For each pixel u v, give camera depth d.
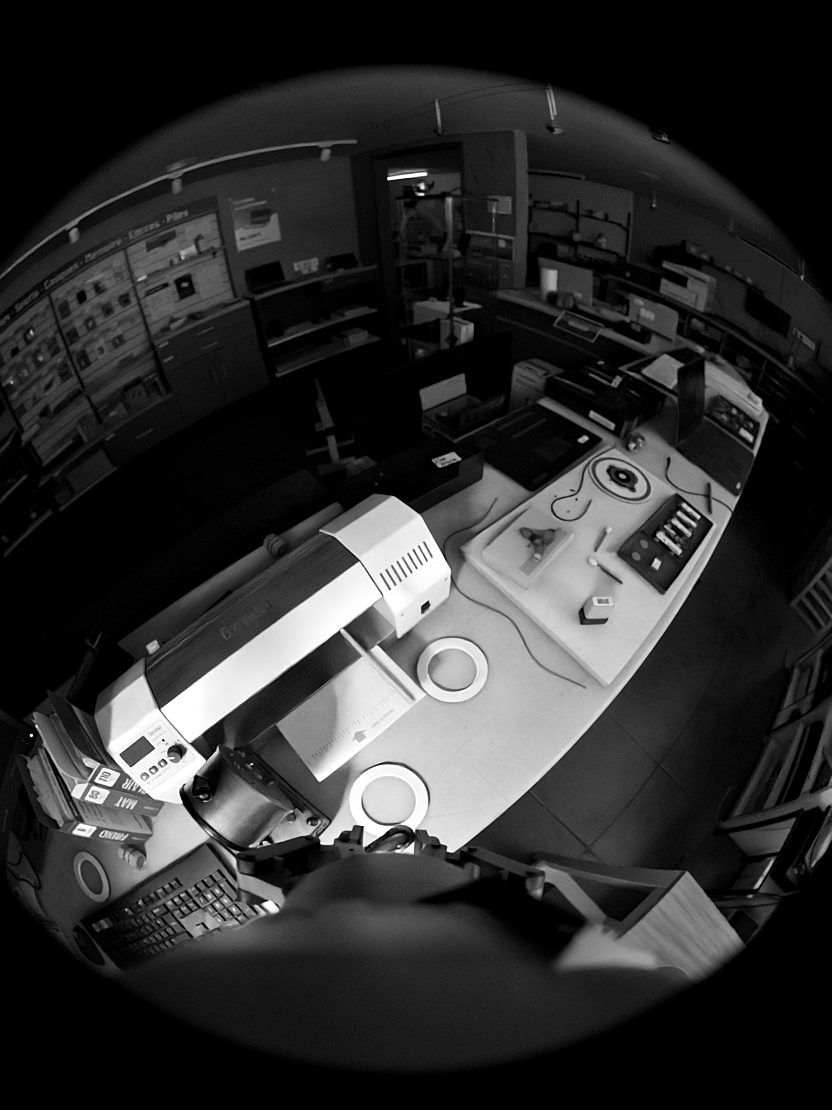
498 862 0.142
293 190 1.988
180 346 2.230
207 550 1.427
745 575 1.662
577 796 1.171
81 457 2.313
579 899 0.821
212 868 0.392
